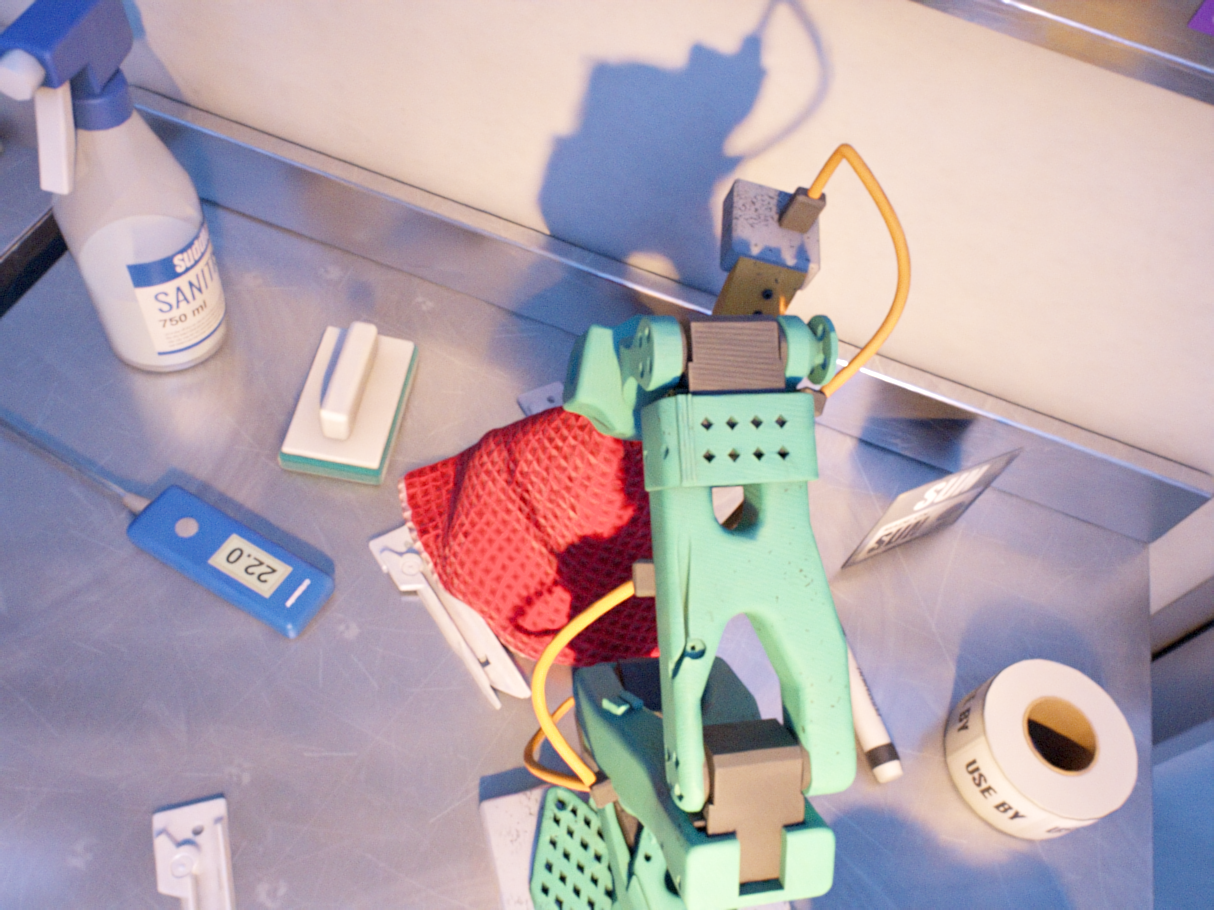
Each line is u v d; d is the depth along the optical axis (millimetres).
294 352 658
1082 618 648
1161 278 547
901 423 673
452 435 643
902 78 503
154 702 517
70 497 573
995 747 530
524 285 683
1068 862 554
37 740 496
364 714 532
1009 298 590
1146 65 457
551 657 335
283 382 643
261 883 478
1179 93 462
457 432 645
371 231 689
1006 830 553
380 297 698
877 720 563
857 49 498
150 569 557
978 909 530
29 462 580
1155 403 618
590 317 688
